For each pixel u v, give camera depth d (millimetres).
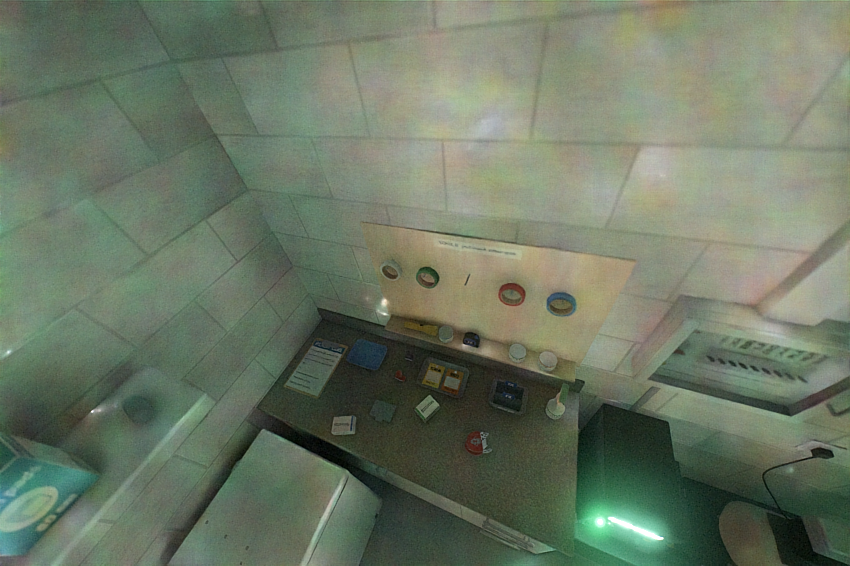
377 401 1417
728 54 492
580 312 1002
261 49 794
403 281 1262
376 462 1249
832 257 600
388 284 1321
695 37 493
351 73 747
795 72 479
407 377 1504
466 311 1242
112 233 875
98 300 874
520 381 1418
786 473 1214
